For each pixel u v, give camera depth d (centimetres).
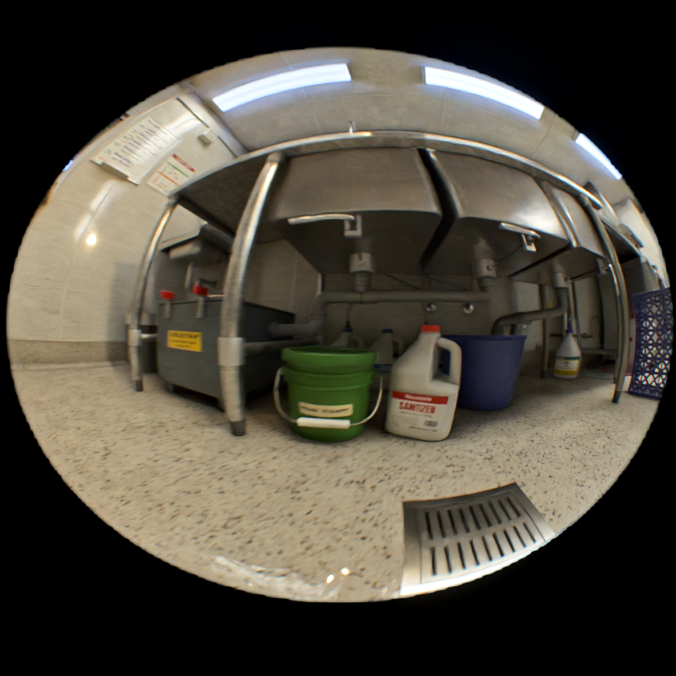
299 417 35.3
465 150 27.2
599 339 61.9
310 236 46.6
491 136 67.5
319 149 35.6
